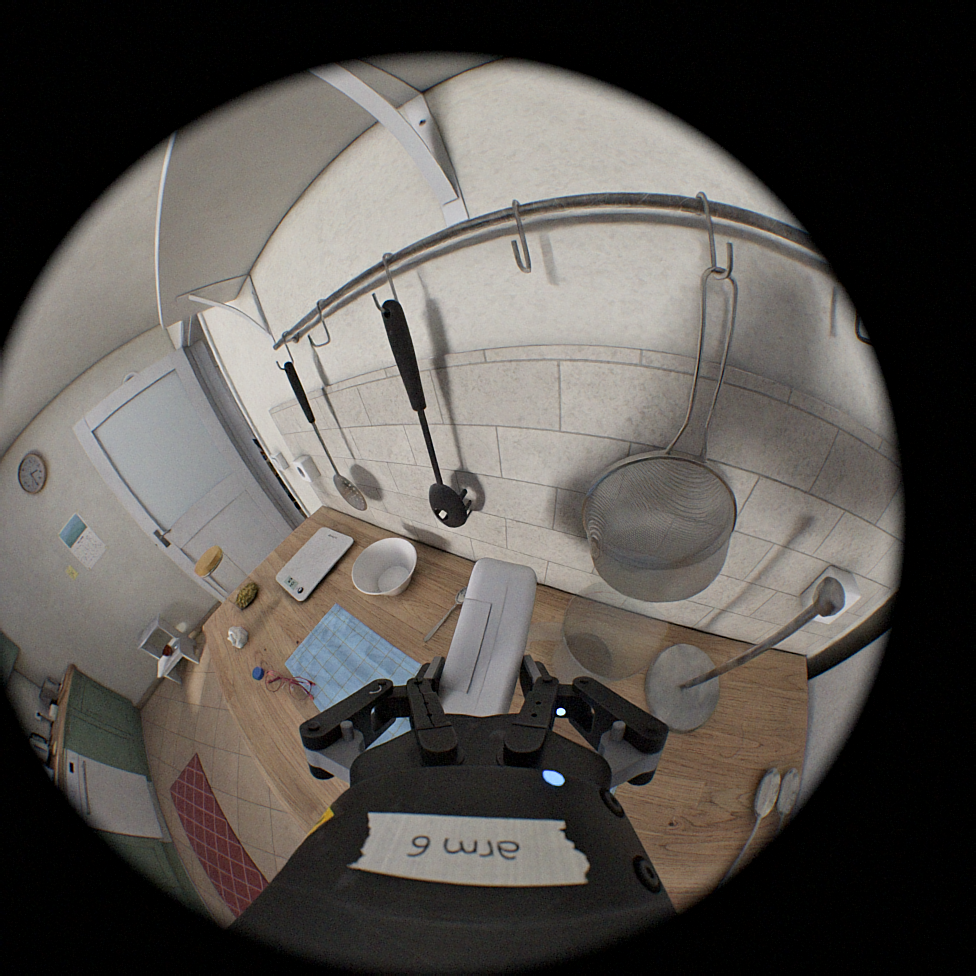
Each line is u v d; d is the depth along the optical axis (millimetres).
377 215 140
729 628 201
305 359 376
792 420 58
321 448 555
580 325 153
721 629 213
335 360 341
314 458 619
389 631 427
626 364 145
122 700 704
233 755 773
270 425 692
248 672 393
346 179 103
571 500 275
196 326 737
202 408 1092
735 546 154
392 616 451
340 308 261
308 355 364
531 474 286
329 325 292
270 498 1734
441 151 64
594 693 78
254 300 312
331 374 370
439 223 133
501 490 333
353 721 77
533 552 380
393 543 522
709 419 105
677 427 147
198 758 691
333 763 54
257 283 277
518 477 301
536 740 51
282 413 555
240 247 170
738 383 86
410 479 436
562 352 172
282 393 507
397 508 537
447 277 177
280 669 394
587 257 106
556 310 155
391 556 532
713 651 210
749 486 118
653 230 58
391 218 140
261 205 106
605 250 93
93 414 463
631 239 74
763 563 130
